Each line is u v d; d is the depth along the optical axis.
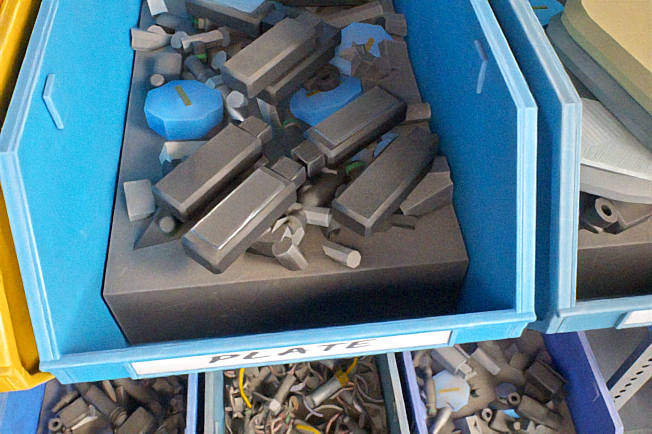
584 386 0.837
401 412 0.777
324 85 0.465
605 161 0.381
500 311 0.319
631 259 0.407
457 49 0.379
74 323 0.332
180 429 0.867
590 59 0.404
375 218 0.368
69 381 0.327
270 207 0.374
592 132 0.396
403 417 0.773
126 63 0.497
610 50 0.375
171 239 0.401
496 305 0.349
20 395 0.833
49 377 0.353
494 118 0.324
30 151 0.296
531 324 0.360
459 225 0.412
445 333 0.326
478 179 0.361
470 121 0.366
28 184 0.290
